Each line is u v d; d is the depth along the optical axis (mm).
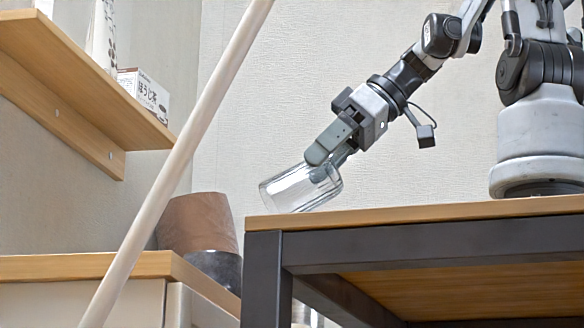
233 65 1239
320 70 2817
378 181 2712
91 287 1351
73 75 2083
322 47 2831
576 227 1223
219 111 2849
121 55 2479
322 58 2824
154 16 2653
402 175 2703
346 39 2823
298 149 2777
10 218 2027
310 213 1312
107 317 1337
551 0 1547
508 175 1461
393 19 2809
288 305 1322
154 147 2406
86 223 2292
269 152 2792
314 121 2786
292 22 2867
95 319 1197
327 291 1441
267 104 2825
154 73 2637
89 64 2045
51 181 2169
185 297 1338
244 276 1316
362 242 1288
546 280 1488
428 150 2705
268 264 1312
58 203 2190
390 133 2736
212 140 2833
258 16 1247
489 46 2737
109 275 1206
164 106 2391
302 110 2801
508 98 1524
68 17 2264
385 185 2706
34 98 2088
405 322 1723
